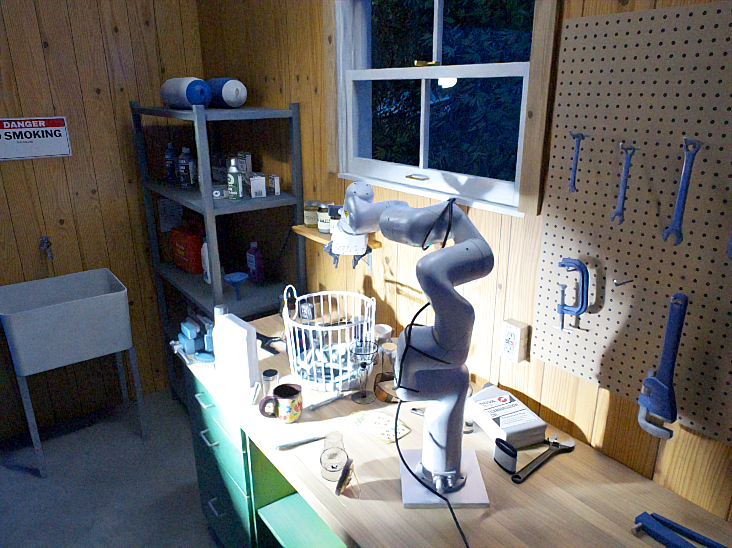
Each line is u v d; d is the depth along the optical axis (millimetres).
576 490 1315
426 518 1233
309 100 2277
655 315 1234
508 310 1619
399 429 1548
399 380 1188
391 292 2076
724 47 1025
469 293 1738
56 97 2737
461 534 1181
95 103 2847
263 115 2262
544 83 1358
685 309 1137
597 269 1328
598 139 1261
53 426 3103
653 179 1178
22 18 2576
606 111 1233
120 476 2699
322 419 1603
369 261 2145
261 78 2579
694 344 1176
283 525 1762
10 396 2957
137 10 2855
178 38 3010
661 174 1162
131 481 2664
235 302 2535
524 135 1436
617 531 1193
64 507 2502
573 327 1416
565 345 1448
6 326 2431
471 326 1119
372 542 1169
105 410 3254
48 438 2997
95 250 3029
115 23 2810
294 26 2259
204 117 2117
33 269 2869
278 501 1864
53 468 2759
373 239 2103
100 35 2784
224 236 3282
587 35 1234
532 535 1184
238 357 1745
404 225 1151
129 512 2470
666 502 1275
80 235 2964
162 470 2740
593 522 1218
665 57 1111
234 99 2483
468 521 1224
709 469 1230
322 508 1277
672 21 1088
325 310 2386
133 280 3195
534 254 1503
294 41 2282
